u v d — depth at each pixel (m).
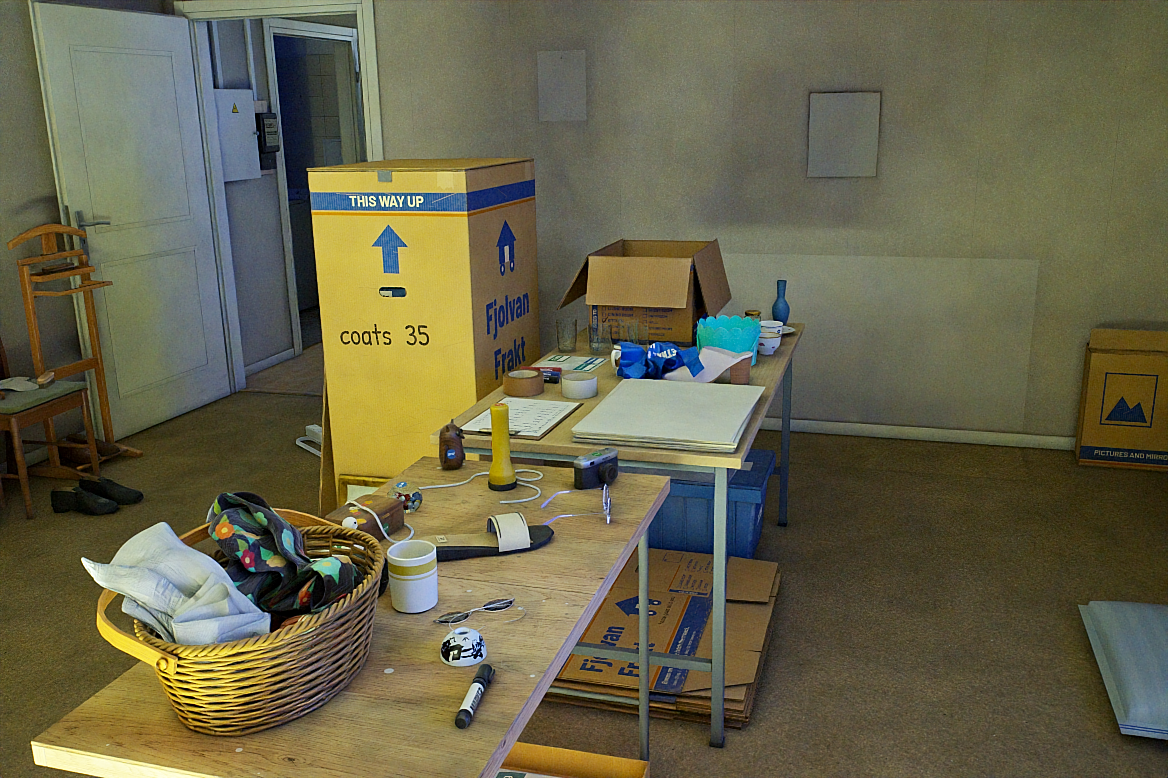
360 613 1.584
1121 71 4.204
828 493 4.177
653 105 4.780
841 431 4.912
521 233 3.460
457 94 5.038
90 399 4.883
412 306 3.155
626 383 2.820
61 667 2.962
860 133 4.553
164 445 4.958
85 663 2.982
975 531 3.779
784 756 2.492
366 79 5.139
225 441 5.001
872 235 4.650
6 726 2.678
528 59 4.893
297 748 1.336
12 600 3.383
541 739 2.578
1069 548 3.619
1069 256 4.439
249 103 5.963
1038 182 4.399
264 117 6.097
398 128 5.173
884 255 4.658
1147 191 4.289
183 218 5.352
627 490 2.220
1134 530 3.760
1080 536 3.717
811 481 4.314
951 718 2.632
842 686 2.787
